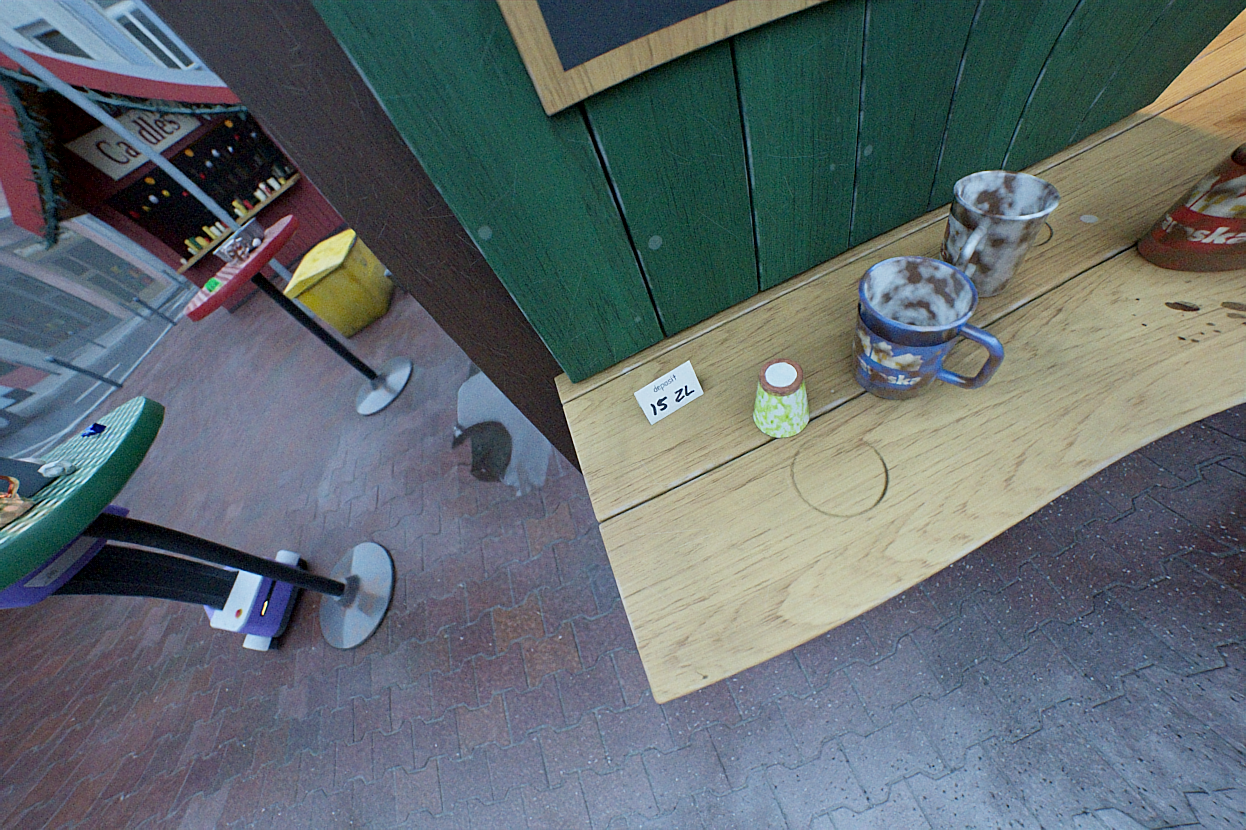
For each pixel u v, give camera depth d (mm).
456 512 1613
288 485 2172
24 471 705
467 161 244
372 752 1134
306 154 227
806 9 228
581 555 1329
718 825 797
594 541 1343
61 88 2137
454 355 2283
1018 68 302
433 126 222
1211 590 732
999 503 240
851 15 237
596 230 312
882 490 275
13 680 2041
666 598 285
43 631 2265
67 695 1802
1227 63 393
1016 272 309
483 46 199
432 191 277
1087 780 649
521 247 302
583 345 397
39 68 2093
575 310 363
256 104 197
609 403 410
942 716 775
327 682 1338
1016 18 270
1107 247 312
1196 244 263
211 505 2420
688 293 390
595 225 309
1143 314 269
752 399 357
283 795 1128
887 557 250
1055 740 686
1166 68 357
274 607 1468
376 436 2110
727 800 823
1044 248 336
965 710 765
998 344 228
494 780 995
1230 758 631
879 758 774
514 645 1219
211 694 1479
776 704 915
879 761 770
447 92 211
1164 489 843
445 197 256
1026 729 708
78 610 2278
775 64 252
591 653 1135
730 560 286
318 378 2820
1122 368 253
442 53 195
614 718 1013
